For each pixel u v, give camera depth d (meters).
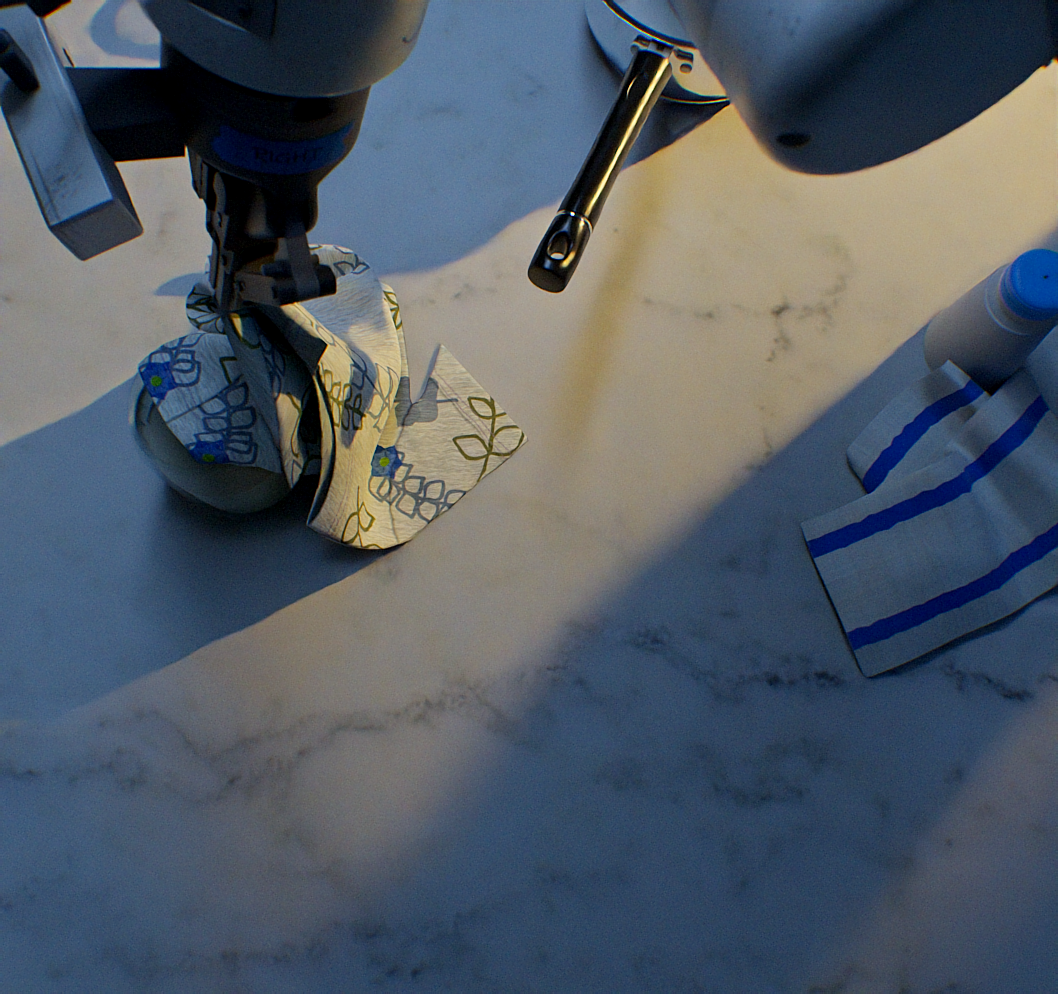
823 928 0.636
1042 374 0.716
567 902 0.639
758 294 0.729
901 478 0.674
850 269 0.734
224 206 0.435
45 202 0.364
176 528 0.691
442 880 0.642
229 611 0.679
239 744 0.660
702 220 0.742
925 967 0.631
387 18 0.338
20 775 0.655
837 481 0.699
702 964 0.631
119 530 0.691
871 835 0.648
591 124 0.759
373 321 0.706
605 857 0.645
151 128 0.387
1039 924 0.637
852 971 0.631
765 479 0.699
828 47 0.236
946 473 0.662
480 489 0.697
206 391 0.598
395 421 0.704
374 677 0.669
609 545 0.689
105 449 0.703
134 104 0.384
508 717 0.664
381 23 0.338
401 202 0.745
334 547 0.688
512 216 0.742
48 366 0.716
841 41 0.235
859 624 0.667
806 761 0.658
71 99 0.373
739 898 0.640
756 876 0.643
